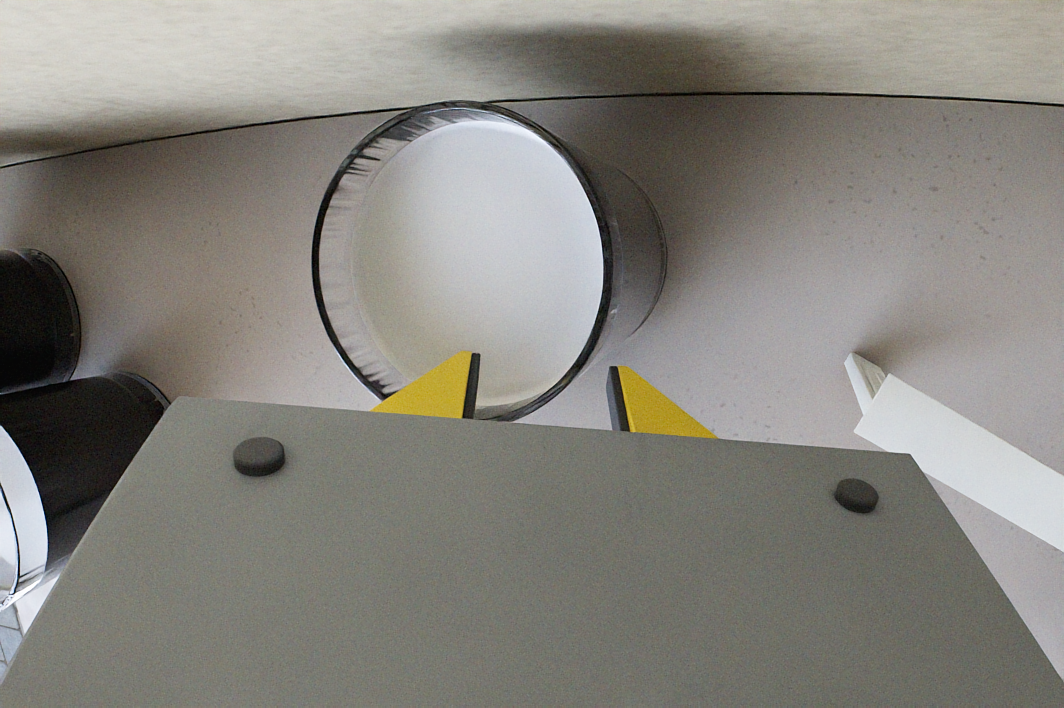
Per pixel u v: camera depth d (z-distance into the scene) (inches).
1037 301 10.29
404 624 2.75
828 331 10.70
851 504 4.03
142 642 2.33
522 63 8.20
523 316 7.72
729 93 10.18
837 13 6.29
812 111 9.99
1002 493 6.52
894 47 7.38
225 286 11.45
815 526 3.87
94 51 5.81
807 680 2.97
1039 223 10.03
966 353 10.57
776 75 8.96
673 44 7.50
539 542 3.31
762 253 10.53
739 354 10.91
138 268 11.54
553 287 7.62
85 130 9.49
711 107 10.10
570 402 11.33
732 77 9.13
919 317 10.52
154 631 2.39
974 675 3.18
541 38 7.15
